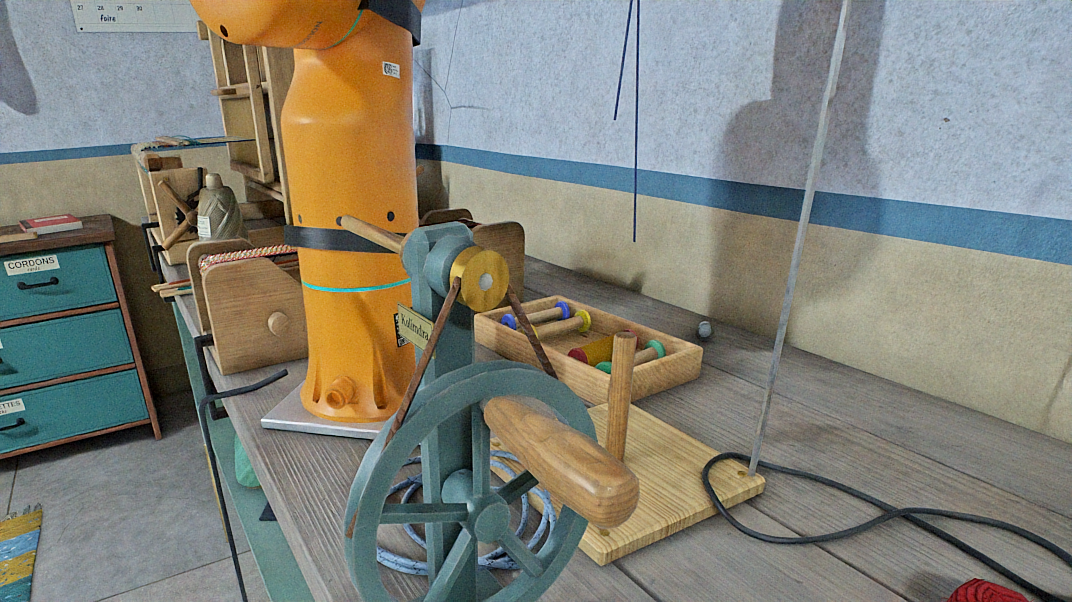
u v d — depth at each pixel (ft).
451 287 0.846
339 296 1.915
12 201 7.307
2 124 6.995
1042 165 1.776
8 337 6.616
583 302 3.215
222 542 5.960
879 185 2.183
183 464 7.273
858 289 2.334
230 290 2.415
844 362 2.449
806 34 2.281
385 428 0.898
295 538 1.612
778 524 1.556
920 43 1.972
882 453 1.830
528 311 2.846
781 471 1.753
